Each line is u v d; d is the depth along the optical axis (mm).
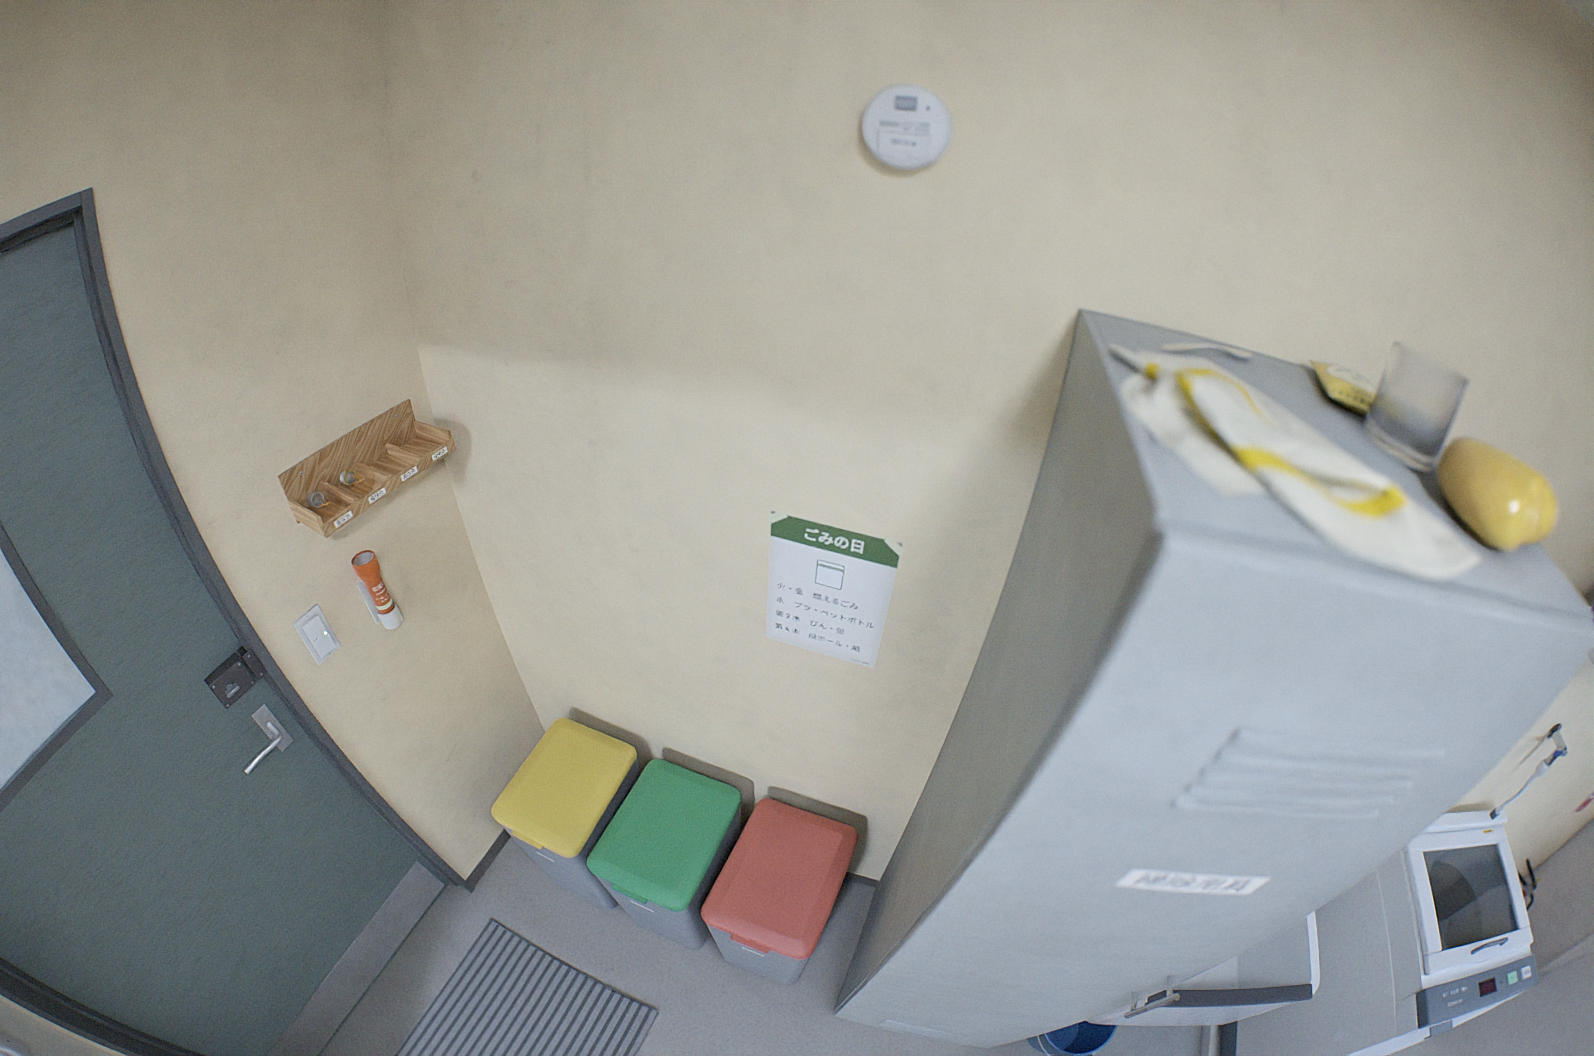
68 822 336
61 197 303
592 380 924
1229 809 309
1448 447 273
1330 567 224
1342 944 663
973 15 500
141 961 366
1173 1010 662
